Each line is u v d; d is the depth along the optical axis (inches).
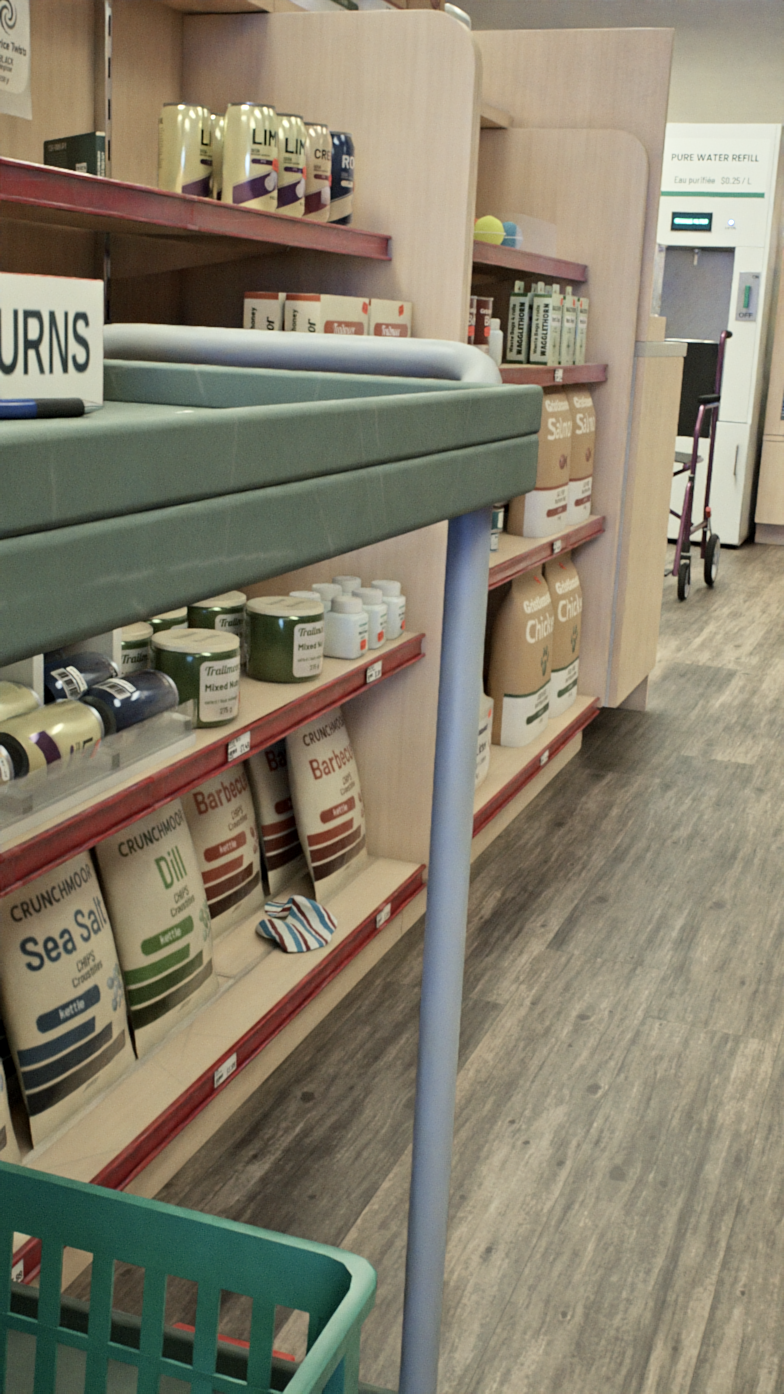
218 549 19.15
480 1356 55.14
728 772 130.92
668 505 147.96
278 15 82.68
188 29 84.57
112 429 16.42
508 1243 62.02
